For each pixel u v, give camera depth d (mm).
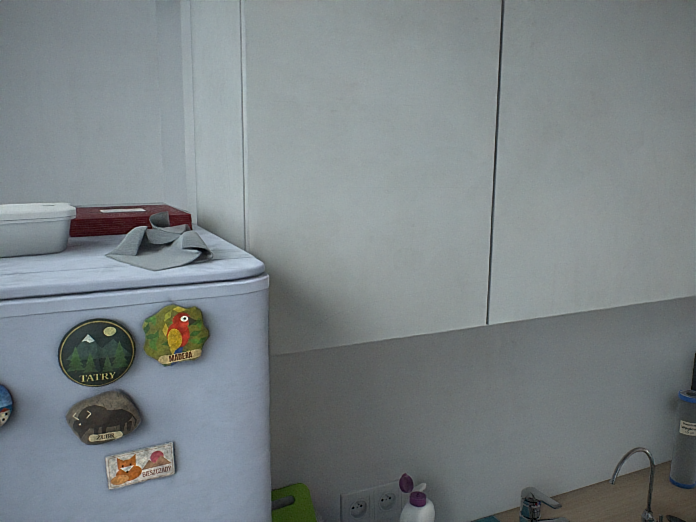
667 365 1726
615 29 1042
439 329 983
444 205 950
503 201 998
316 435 1276
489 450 1489
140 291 589
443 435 1421
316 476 1291
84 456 591
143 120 1262
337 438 1299
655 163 1134
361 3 840
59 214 694
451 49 912
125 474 607
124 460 604
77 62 1194
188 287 608
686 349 1751
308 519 1249
